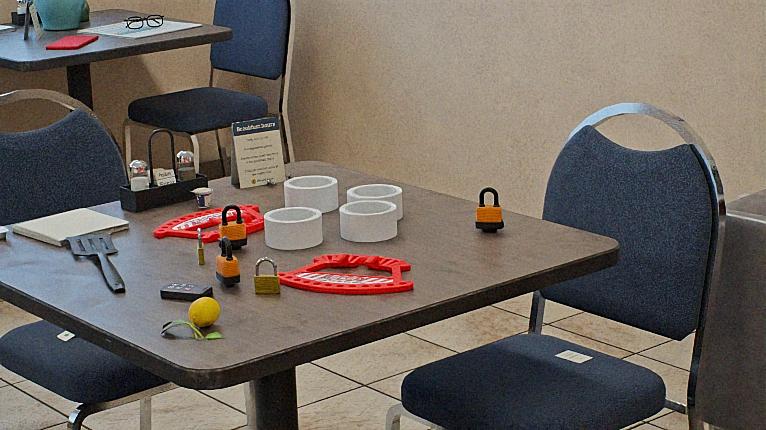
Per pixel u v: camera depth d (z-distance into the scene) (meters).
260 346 2.320
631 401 2.854
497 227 2.830
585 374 2.933
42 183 3.352
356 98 5.703
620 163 3.014
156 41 4.990
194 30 5.176
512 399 2.831
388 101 5.567
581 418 2.778
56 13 5.236
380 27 5.520
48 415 4.073
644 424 3.887
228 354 2.293
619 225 3.015
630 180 2.994
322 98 5.859
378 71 5.577
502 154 5.170
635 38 4.634
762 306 2.967
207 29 5.186
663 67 4.575
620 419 2.839
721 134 4.460
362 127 5.709
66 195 3.387
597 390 2.859
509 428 2.747
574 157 3.102
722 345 3.058
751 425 3.047
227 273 2.577
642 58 4.629
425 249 2.755
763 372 2.996
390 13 5.464
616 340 4.453
